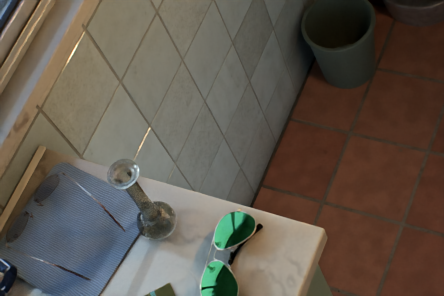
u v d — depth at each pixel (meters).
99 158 1.418
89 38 1.313
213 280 1.052
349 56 2.037
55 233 1.174
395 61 2.182
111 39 1.367
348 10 2.125
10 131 1.174
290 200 2.070
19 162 1.227
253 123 1.984
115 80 1.406
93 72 1.343
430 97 2.103
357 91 2.169
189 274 1.092
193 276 1.089
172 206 1.148
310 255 1.059
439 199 1.967
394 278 1.905
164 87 1.561
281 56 2.044
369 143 2.087
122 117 1.453
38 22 1.246
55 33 1.239
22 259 1.168
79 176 1.209
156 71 1.521
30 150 1.244
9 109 1.192
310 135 2.144
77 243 1.156
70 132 1.324
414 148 2.048
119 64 1.405
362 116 2.129
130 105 1.468
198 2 1.602
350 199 2.028
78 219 1.174
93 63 1.338
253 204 2.091
